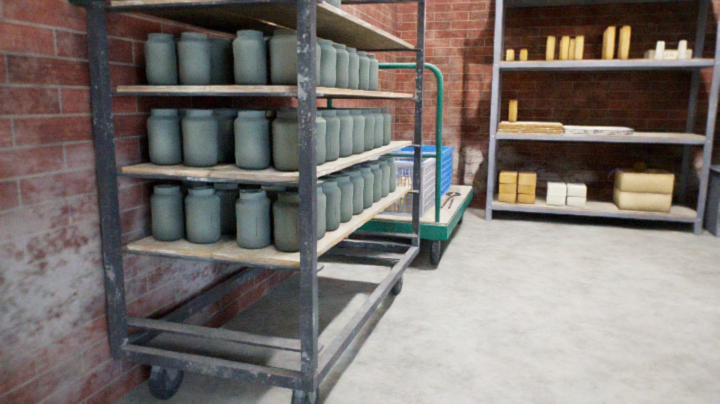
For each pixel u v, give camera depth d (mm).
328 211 1465
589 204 3709
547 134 3534
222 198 1417
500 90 3995
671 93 3696
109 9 1234
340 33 1695
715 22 3557
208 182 1555
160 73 1285
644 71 3721
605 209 3538
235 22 1478
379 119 1853
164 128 1312
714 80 3212
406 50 2159
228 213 1428
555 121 3938
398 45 2039
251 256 1242
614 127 3699
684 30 3614
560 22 3822
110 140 1274
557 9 3815
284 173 1213
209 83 1296
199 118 1282
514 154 4058
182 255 1294
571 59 3605
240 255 1250
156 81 1289
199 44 1256
